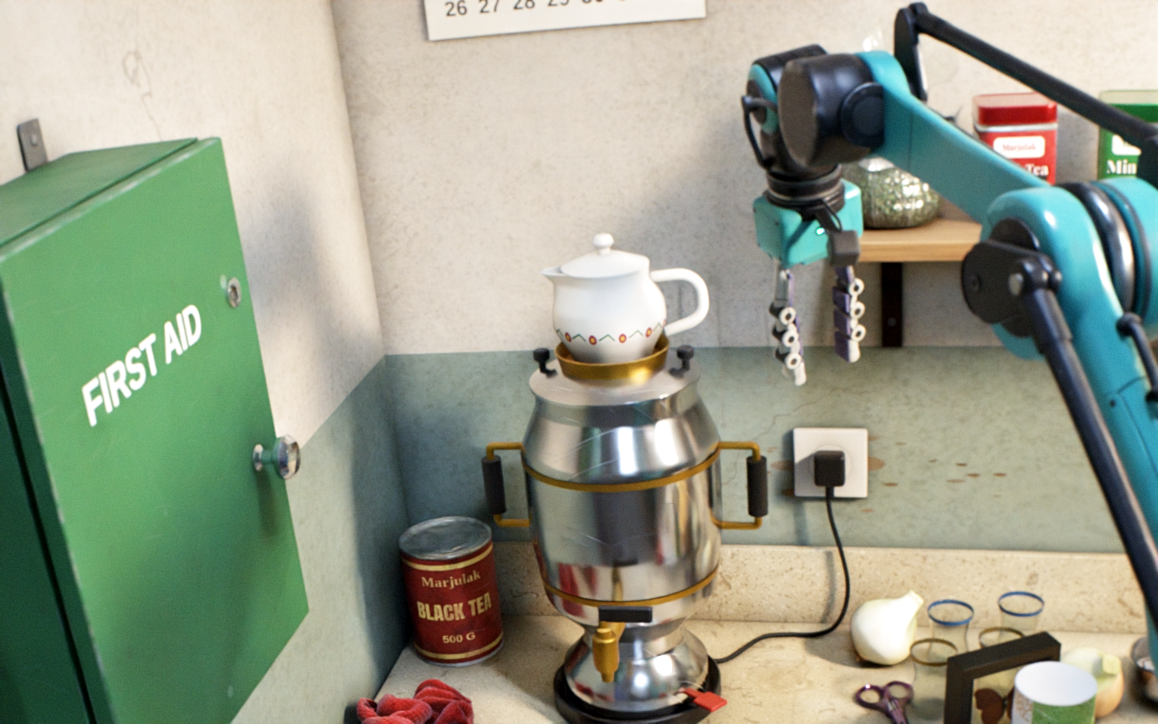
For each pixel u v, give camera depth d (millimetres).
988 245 776
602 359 1445
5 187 987
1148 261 754
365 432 1723
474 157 1610
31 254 815
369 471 1741
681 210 1570
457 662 1800
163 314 968
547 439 1484
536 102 1555
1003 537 1645
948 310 1532
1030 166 1308
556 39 1512
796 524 1722
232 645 1093
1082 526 1606
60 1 1057
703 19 1453
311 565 1583
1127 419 742
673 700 1606
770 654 1722
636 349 1437
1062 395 710
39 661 927
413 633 1827
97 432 896
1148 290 760
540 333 1699
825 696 1627
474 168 1617
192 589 1028
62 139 1075
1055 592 1644
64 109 1074
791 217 1186
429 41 1554
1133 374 741
